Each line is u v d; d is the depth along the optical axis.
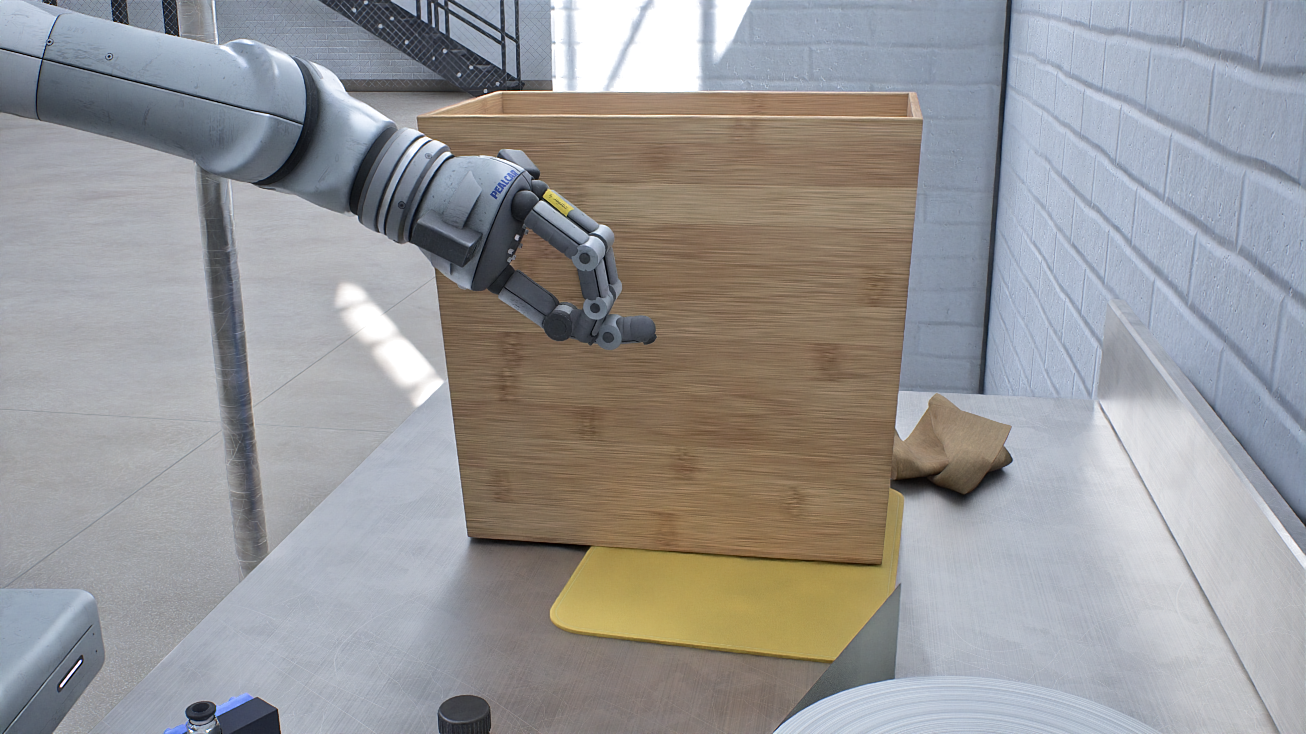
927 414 1.060
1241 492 0.748
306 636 0.773
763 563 0.862
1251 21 1.006
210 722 0.578
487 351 0.852
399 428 1.131
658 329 0.824
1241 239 1.016
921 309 2.836
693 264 0.805
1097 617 0.789
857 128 0.756
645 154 0.786
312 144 0.672
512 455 0.876
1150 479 0.973
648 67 2.778
